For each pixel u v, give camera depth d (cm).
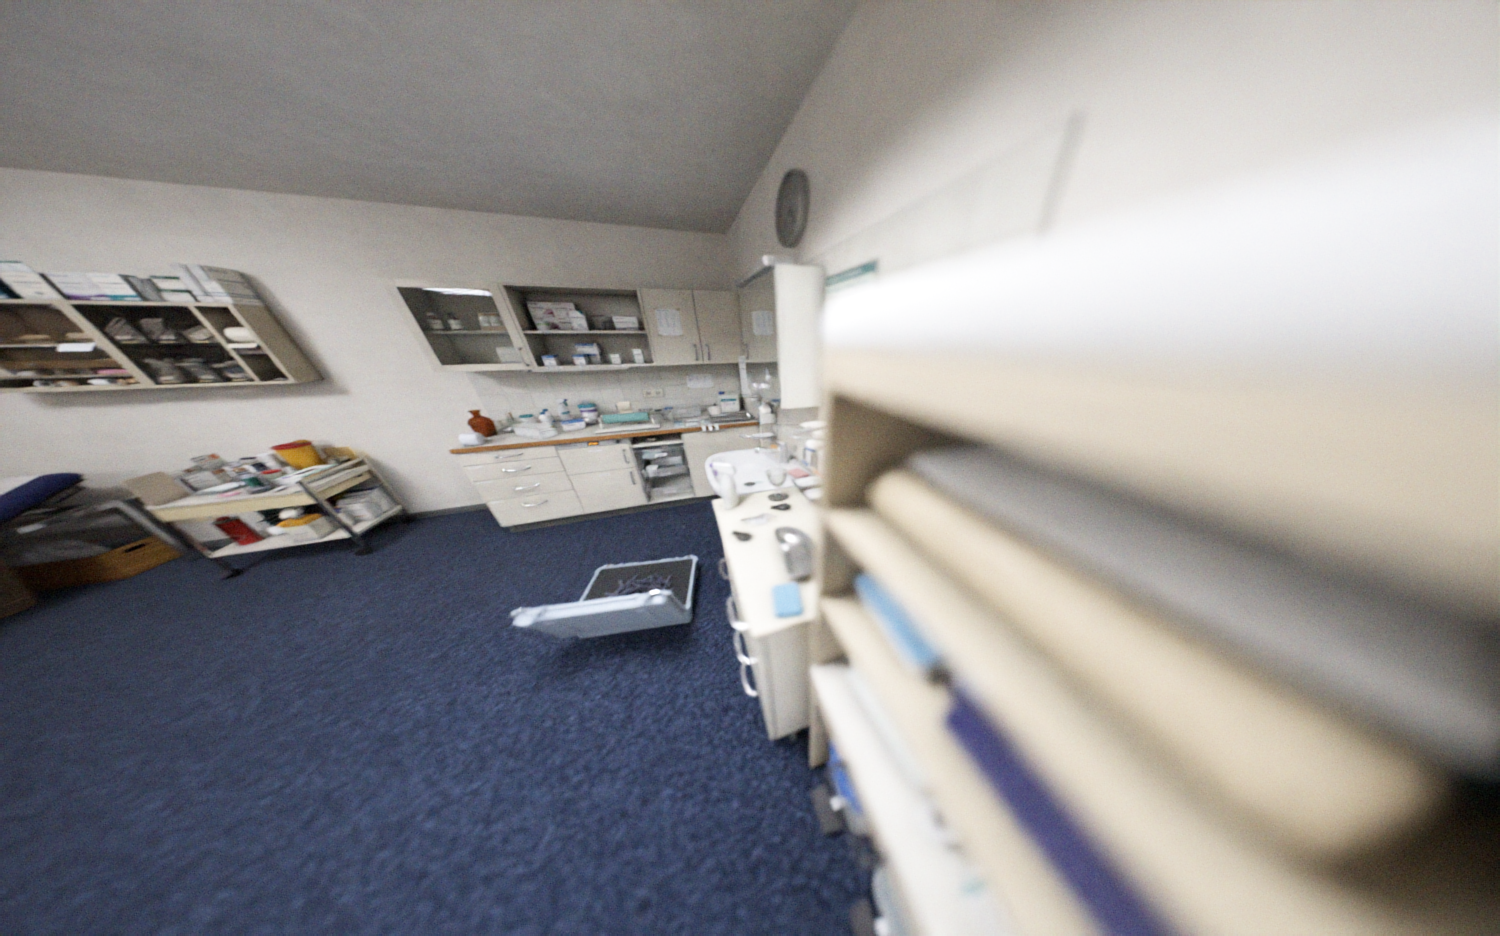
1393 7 23.6
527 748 108.1
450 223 182.5
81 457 178.6
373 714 118.3
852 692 64.8
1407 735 18.2
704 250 228.4
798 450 169.7
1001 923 33.8
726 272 239.5
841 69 80.8
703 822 91.3
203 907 78.2
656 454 232.7
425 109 102.1
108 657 140.4
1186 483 11.5
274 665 136.4
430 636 149.3
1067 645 21.4
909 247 70.4
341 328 188.0
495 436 210.8
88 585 182.2
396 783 99.8
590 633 146.2
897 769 53.2
